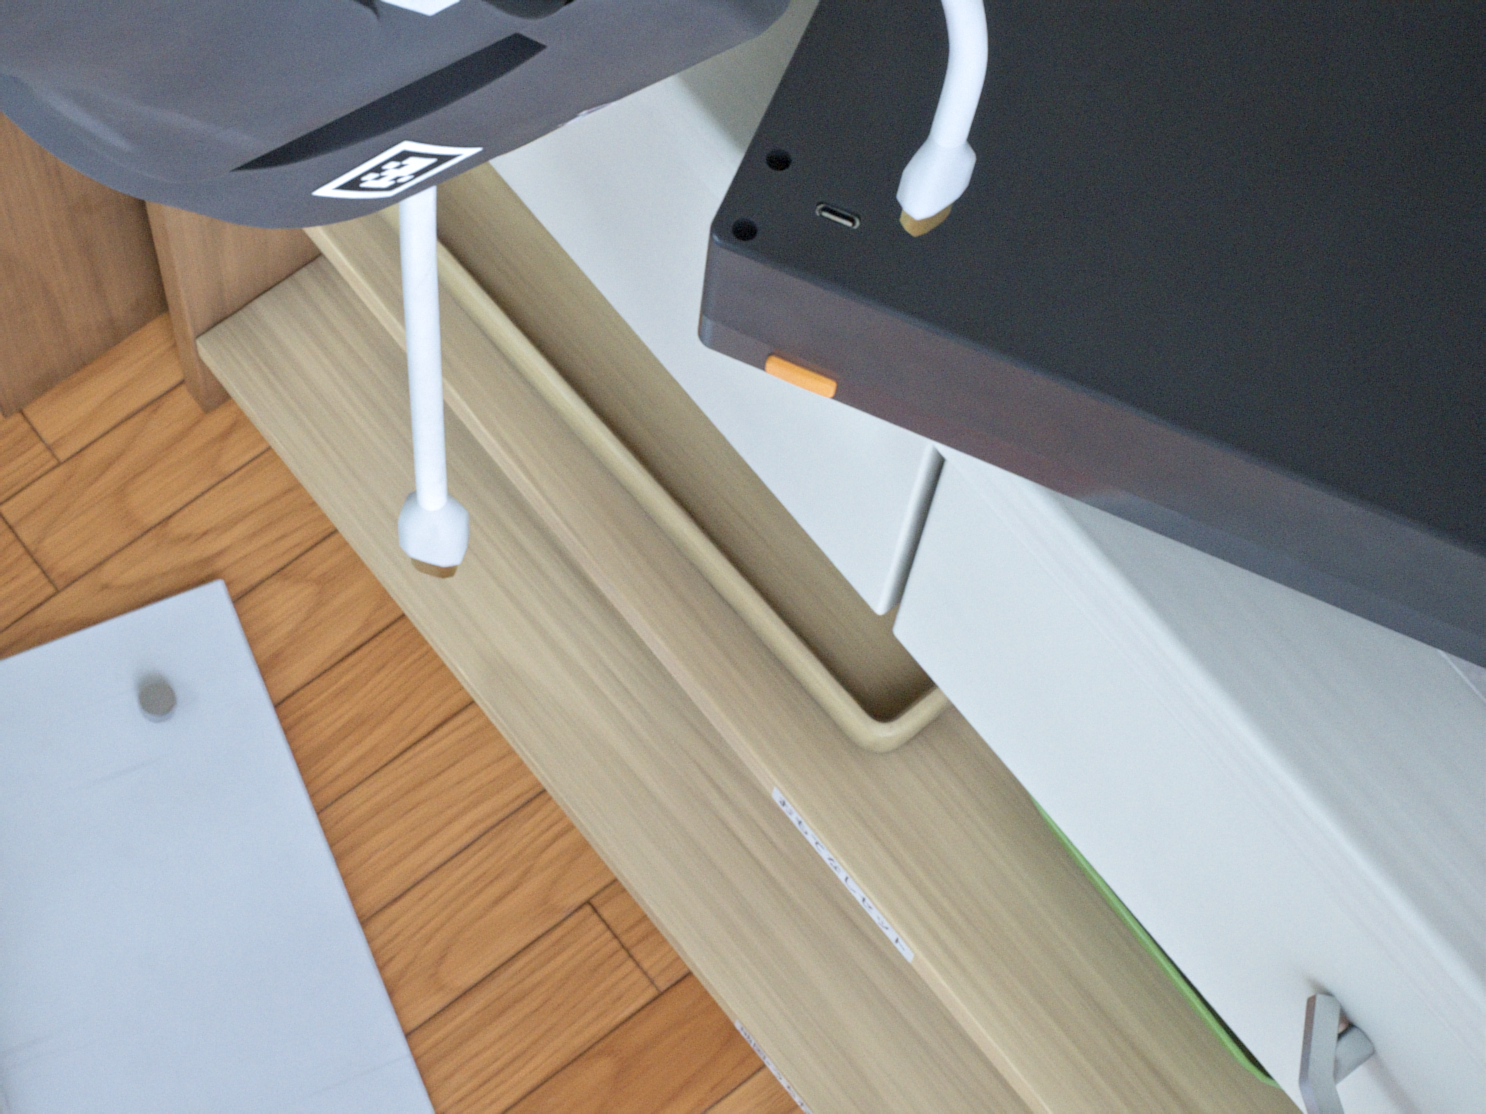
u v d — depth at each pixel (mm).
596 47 445
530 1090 1507
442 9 406
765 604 1145
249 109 417
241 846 1536
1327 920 736
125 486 1618
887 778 1146
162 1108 1489
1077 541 698
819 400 814
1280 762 679
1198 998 1082
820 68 676
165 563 1603
